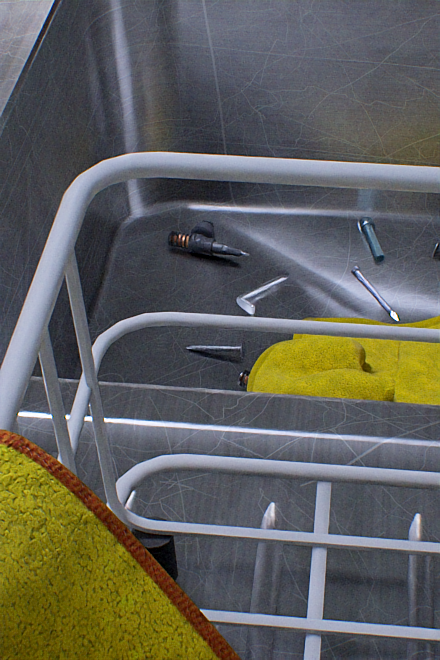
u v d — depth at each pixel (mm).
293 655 375
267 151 816
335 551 404
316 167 335
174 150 821
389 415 441
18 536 247
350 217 831
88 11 736
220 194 837
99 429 356
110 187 797
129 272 790
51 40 664
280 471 395
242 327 367
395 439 432
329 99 792
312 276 786
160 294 773
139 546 273
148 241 814
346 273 788
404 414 441
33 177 635
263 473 396
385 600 390
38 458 260
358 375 668
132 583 270
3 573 241
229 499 421
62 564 255
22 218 617
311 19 765
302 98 793
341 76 783
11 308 602
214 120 808
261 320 367
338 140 807
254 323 367
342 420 439
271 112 801
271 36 773
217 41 779
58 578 253
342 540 374
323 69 781
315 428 436
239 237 816
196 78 793
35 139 638
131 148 806
